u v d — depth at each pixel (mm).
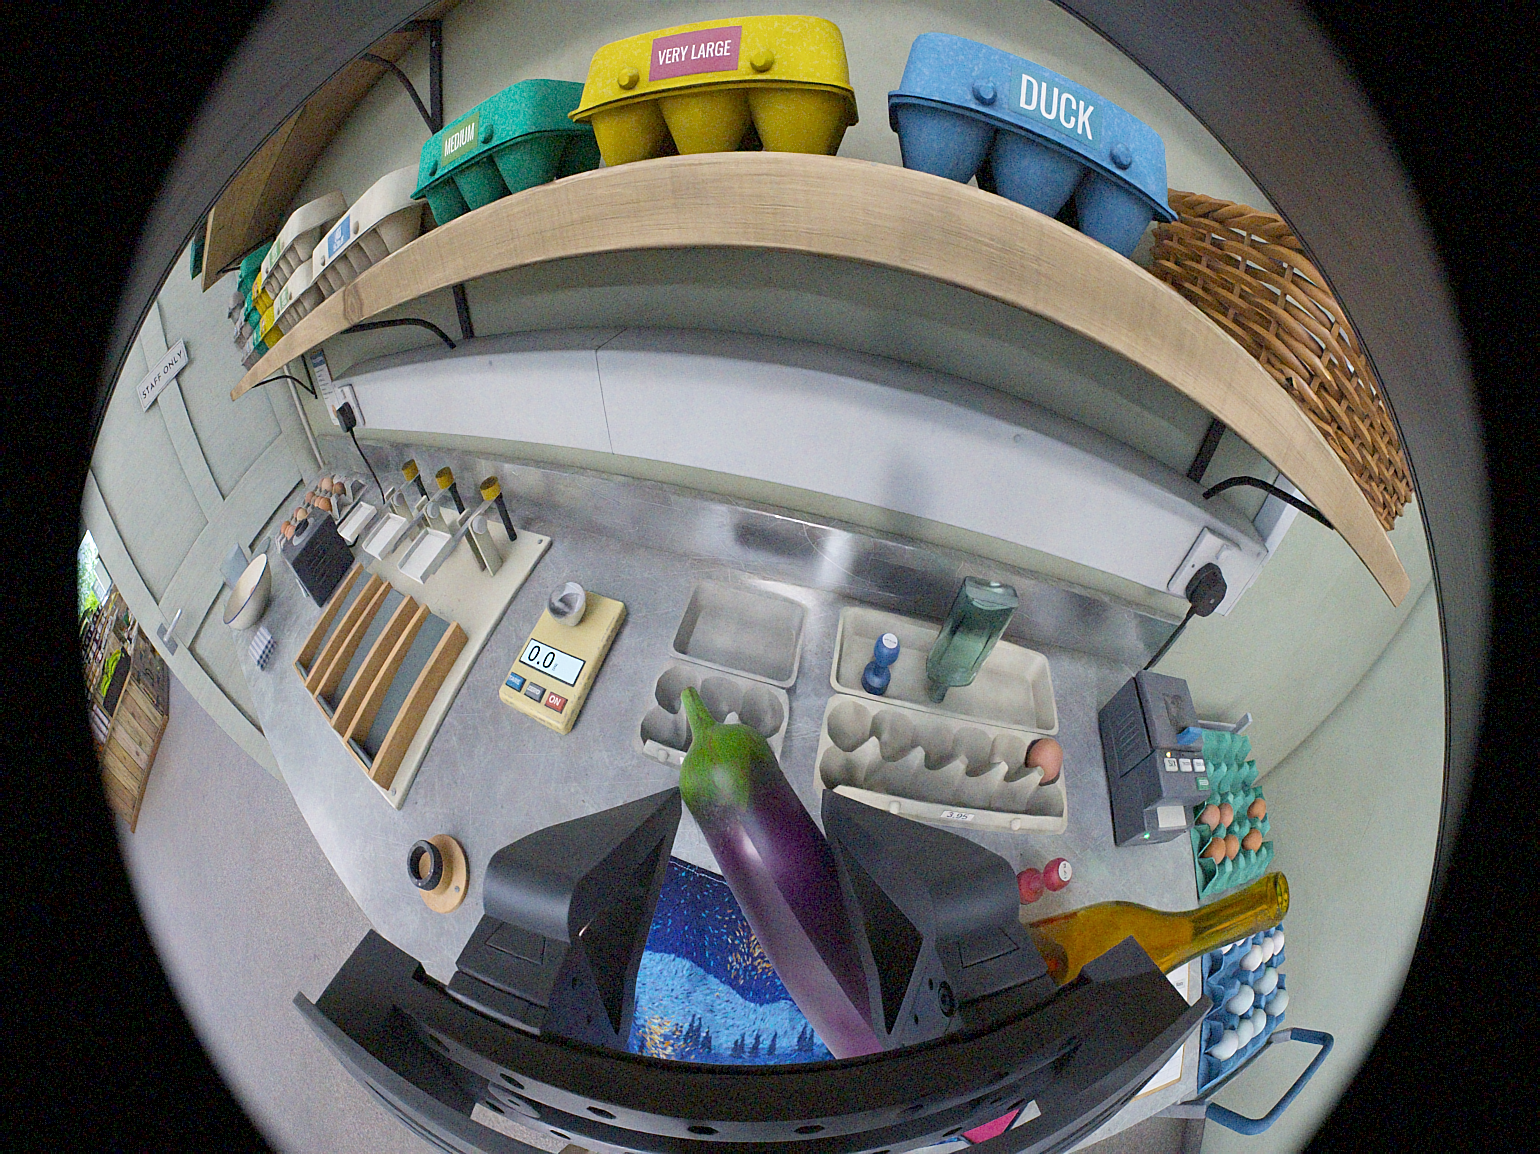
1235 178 118
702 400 365
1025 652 474
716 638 504
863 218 99
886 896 93
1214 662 474
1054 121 94
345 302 133
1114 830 347
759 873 101
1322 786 373
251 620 332
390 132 208
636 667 470
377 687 343
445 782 335
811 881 103
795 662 451
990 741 400
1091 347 298
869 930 84
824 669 489
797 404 348
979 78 95
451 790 331
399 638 418
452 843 289
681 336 372
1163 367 92
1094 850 336
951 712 419
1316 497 77
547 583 538
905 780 380
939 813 340
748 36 103
